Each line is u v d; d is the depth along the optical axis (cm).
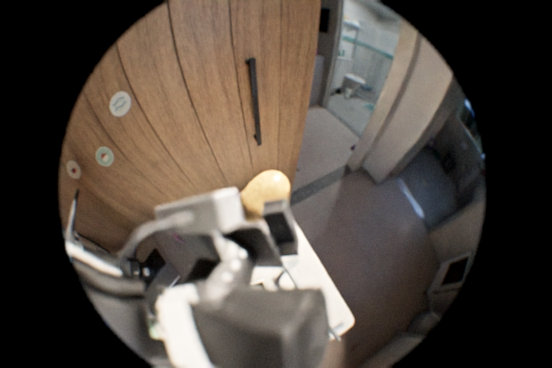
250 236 13.3
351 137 176.9
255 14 12.1
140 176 26.9
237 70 21.5
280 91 30.0
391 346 39.8
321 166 151.5
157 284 32.2
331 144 168.4
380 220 120.1
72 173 9.0
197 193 44.5
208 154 35.1
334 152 161.8
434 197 128.8
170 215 10.5
